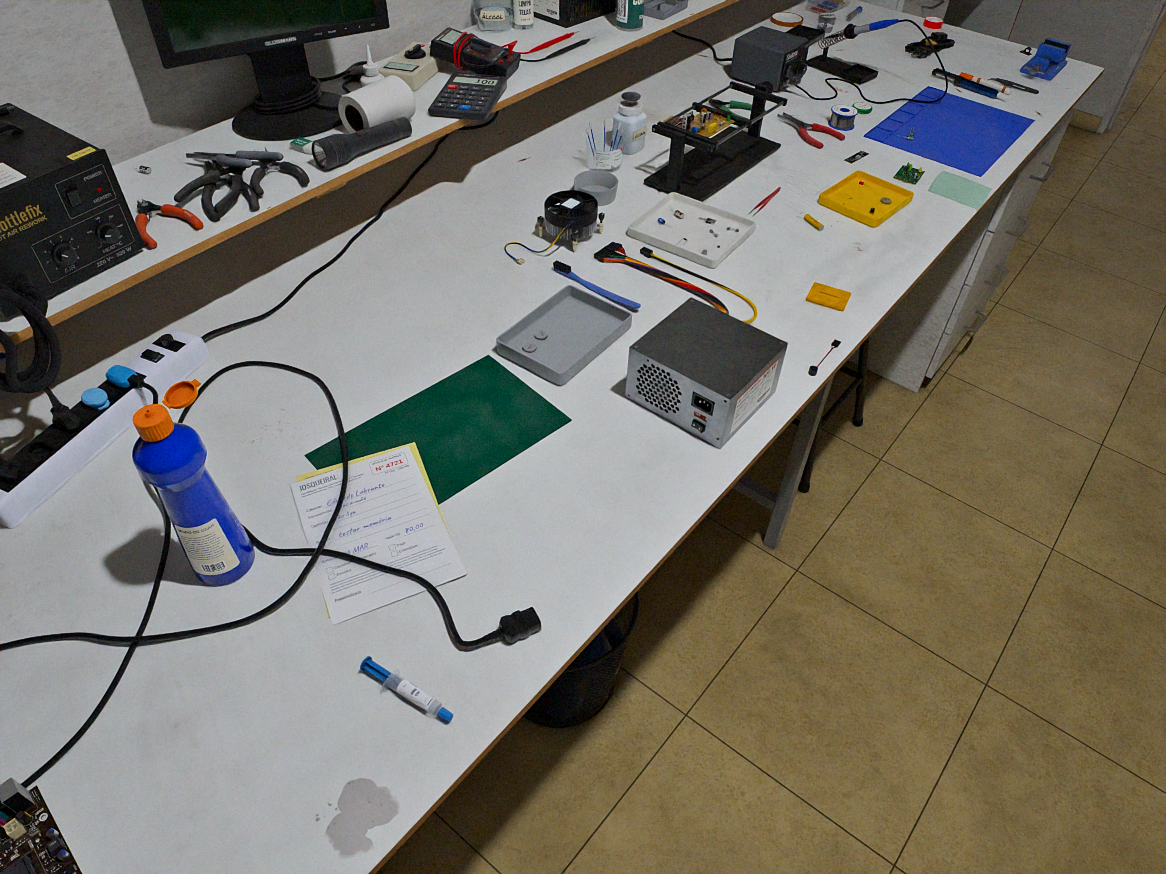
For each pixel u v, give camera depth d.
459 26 1.638
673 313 1.058
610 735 1.547
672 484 0.965
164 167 1.191
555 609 0.842
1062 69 1.927
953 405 2.212
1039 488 2.004
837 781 1.489
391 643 0.811
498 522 0.921
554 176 1.483
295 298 1.211
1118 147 3.375
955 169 1.539
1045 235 2.849
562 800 1.459
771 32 1.778
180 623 0.821
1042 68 1.868
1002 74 1.888
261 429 1.017
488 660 0.800
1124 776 1.495
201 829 0.680
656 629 1.711
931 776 1.496
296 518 0.919
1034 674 1.645
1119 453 2.095
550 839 1.411
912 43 1.979
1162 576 1.820
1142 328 2.479
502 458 0.987
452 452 0.993
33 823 0.675
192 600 0.840
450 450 0.995
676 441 1.015
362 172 1.208
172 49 1.128
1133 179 3.174
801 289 1.248
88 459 0.969
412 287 1.234
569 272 1.253
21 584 0.848
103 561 0.872
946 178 1.511
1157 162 3.290
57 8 1.065
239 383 1.077
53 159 0.913
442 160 1.520
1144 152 3.351
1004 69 1.911
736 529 1.901
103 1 1.106
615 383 1.088
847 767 1.508
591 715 1.566
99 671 0.781
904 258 1.315
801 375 1.107
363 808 0.697
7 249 0.888
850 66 1.846
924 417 2.177
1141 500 1.981
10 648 0.795
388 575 0.865
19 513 0.900
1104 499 1.982
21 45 1.052
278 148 1.235
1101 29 3.243
